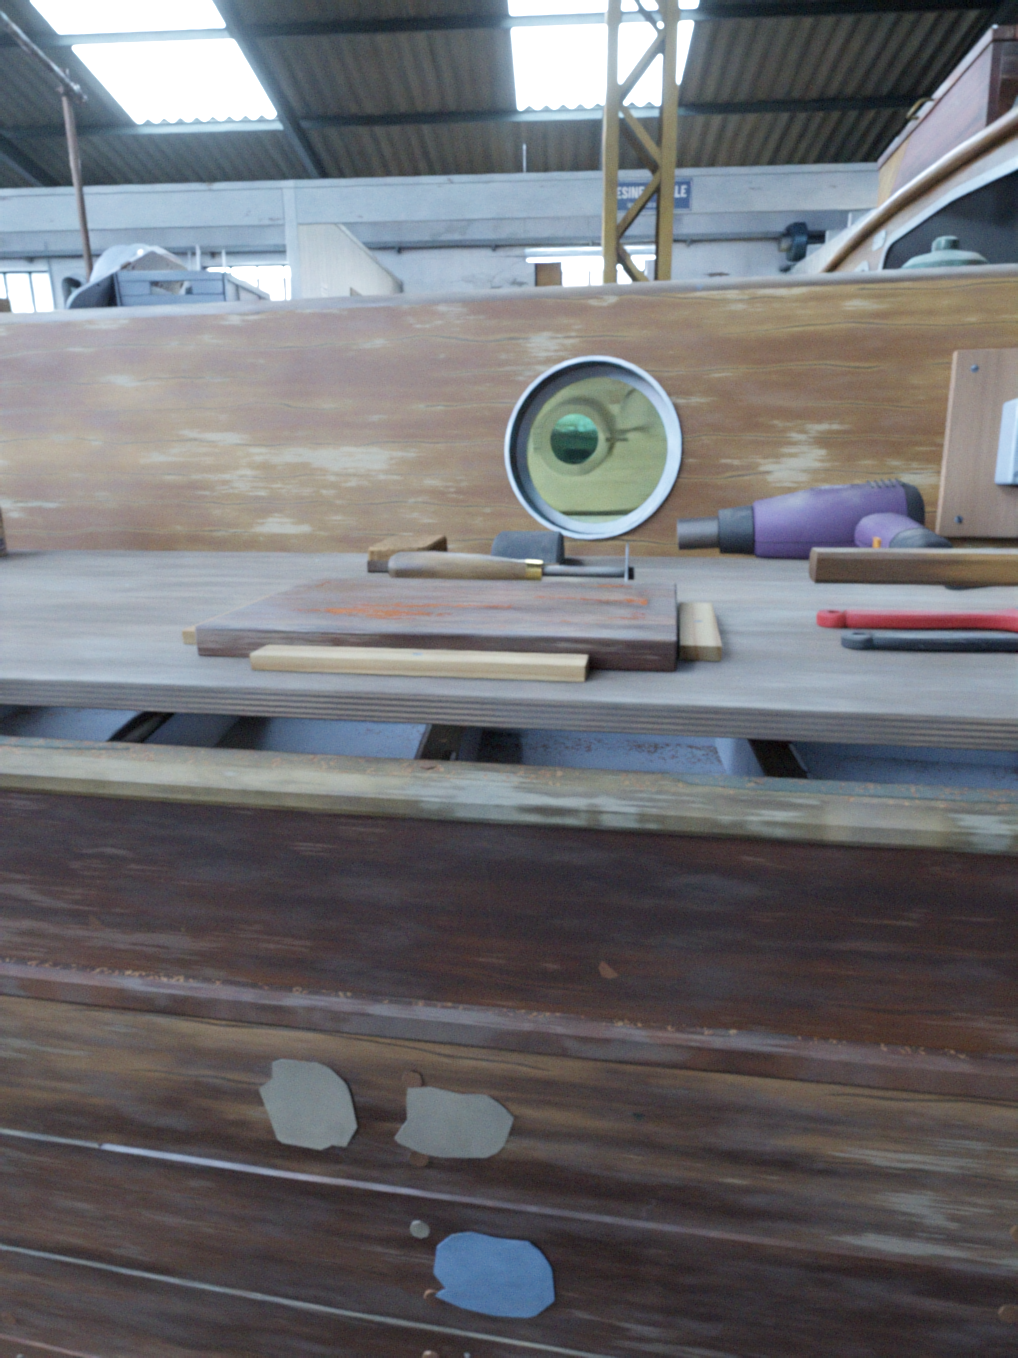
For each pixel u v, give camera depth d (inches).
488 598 24.93
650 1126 20.20
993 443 37.80
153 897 20.59
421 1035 20.20
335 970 20.49
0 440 48.84
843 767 41.30
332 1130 21.69
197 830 19.65
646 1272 21.48
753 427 40.29
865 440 39.39
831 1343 21.21
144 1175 23.41
